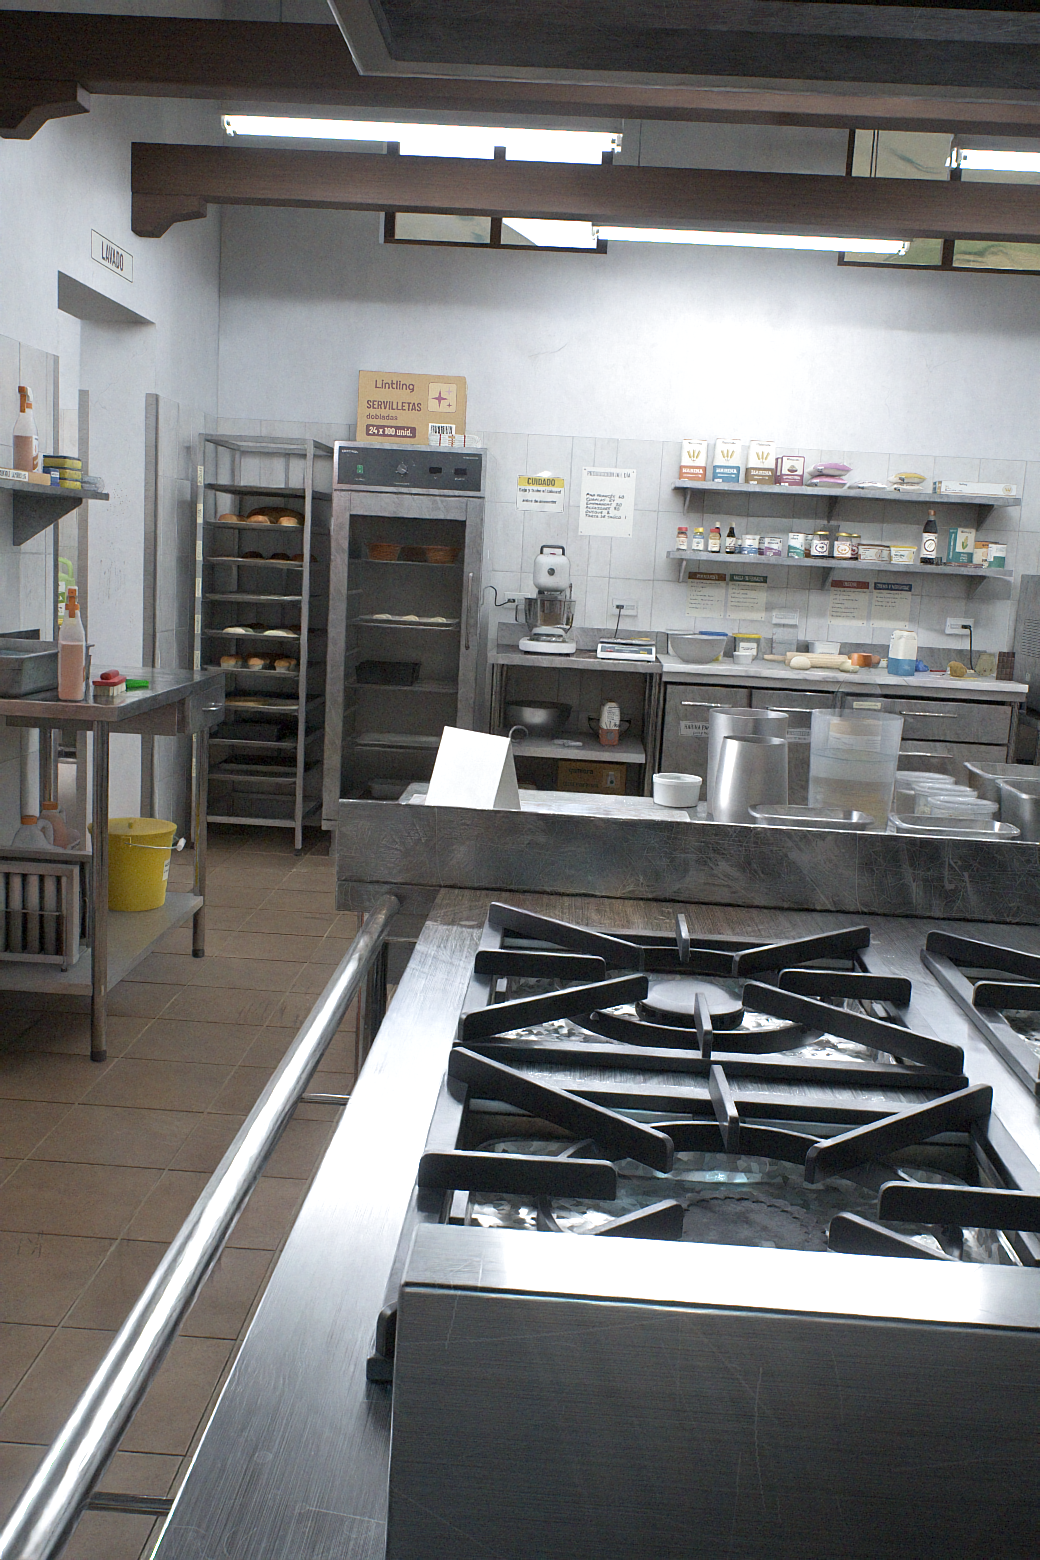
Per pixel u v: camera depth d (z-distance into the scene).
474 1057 1.038
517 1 1.587
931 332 6.038
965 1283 0.527
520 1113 1.050
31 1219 2.654
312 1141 3.070
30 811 4.343
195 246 5.741
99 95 4.562
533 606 5.781
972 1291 0.522
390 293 6.107
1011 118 3.645
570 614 5.807
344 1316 0.743
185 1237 0.841
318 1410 0.661
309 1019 1.242
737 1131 0.949
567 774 6.101
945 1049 1.127
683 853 1.683
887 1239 0.794
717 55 1.554
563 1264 0.524
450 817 1.688
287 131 4.327
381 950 1.749
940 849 1.669
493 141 4.307
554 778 6.408
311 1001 4.006
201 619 5.727
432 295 6.101
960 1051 1.120
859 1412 0.501
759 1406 0.502
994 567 5.930
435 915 1.567
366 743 5.836
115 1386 0.692
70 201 4.371
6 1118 3.099
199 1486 0.603
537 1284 0.509
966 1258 0.939
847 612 6.233
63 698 3.357
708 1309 0.501
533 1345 0.504
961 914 1.680
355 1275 0.785
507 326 6.108
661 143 5.964
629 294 6.066
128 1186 2.809
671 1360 0.502
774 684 5.663
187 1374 2.191
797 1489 0.504
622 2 1.582
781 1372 0.501
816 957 1.435
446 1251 0.529
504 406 6.162
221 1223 0.872
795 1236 0.867
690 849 1.682
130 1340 0.731
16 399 4.047
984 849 1.667
